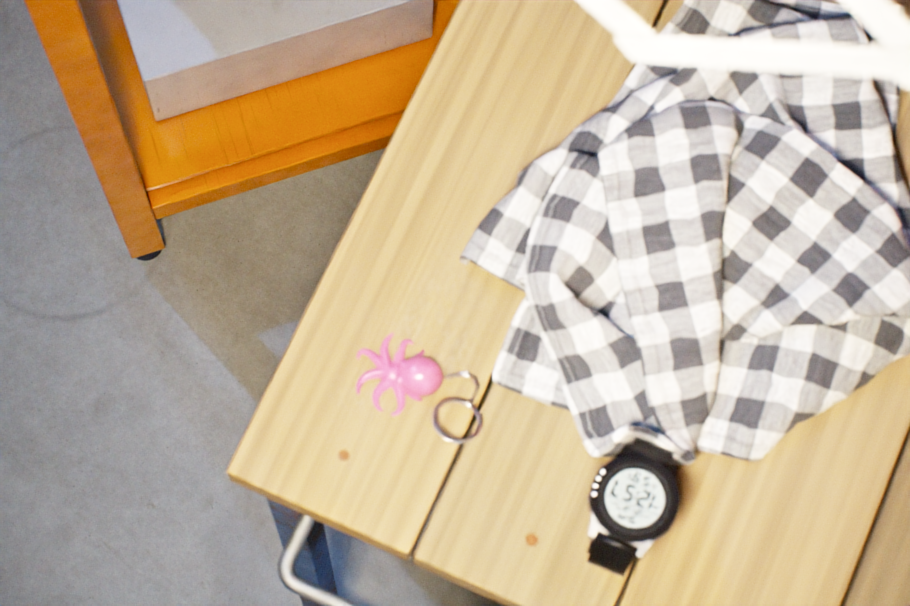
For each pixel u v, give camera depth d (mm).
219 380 1936
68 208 1989
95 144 1653
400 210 1147
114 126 1632
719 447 1098
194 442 1915
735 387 1111
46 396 1927
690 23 1183
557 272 1088
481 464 1101
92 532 1885
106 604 1863
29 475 1901
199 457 1911
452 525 1089
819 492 1101
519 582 1080
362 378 1110
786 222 1117
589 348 1092
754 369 1112
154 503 1895
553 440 1106
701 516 1095
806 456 1107
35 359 1938
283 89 1873
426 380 1099
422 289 1132
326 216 1993
